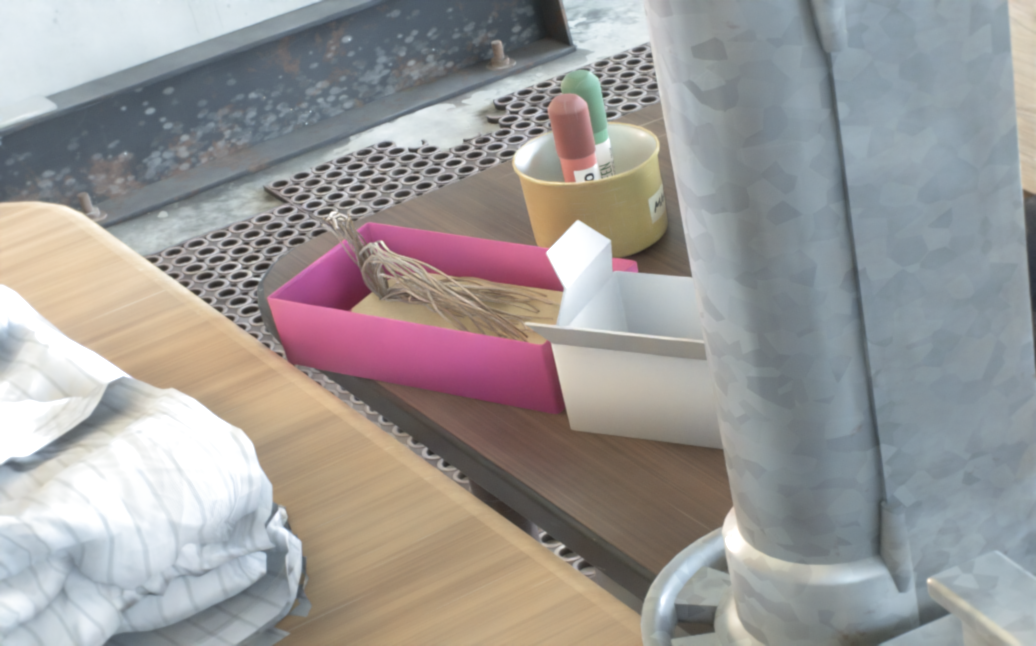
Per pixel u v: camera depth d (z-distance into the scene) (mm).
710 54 525
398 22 3172
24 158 2962
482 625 927
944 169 550
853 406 586
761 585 627
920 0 522
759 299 566
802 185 543
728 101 531
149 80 2949
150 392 996
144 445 914
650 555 998
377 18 3151
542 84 3171
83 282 1264
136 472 903
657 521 1020
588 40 3306
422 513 1006
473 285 1193
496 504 1173
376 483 1034
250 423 1099
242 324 2679
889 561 612
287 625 948
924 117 540
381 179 2983
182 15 2996
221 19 3029
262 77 3096
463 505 1007
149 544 889
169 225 2975
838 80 528
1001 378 593
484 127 3092
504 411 1124
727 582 682
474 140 3035
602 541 1015
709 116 537
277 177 3054
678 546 1001
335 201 2936
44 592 884
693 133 544
